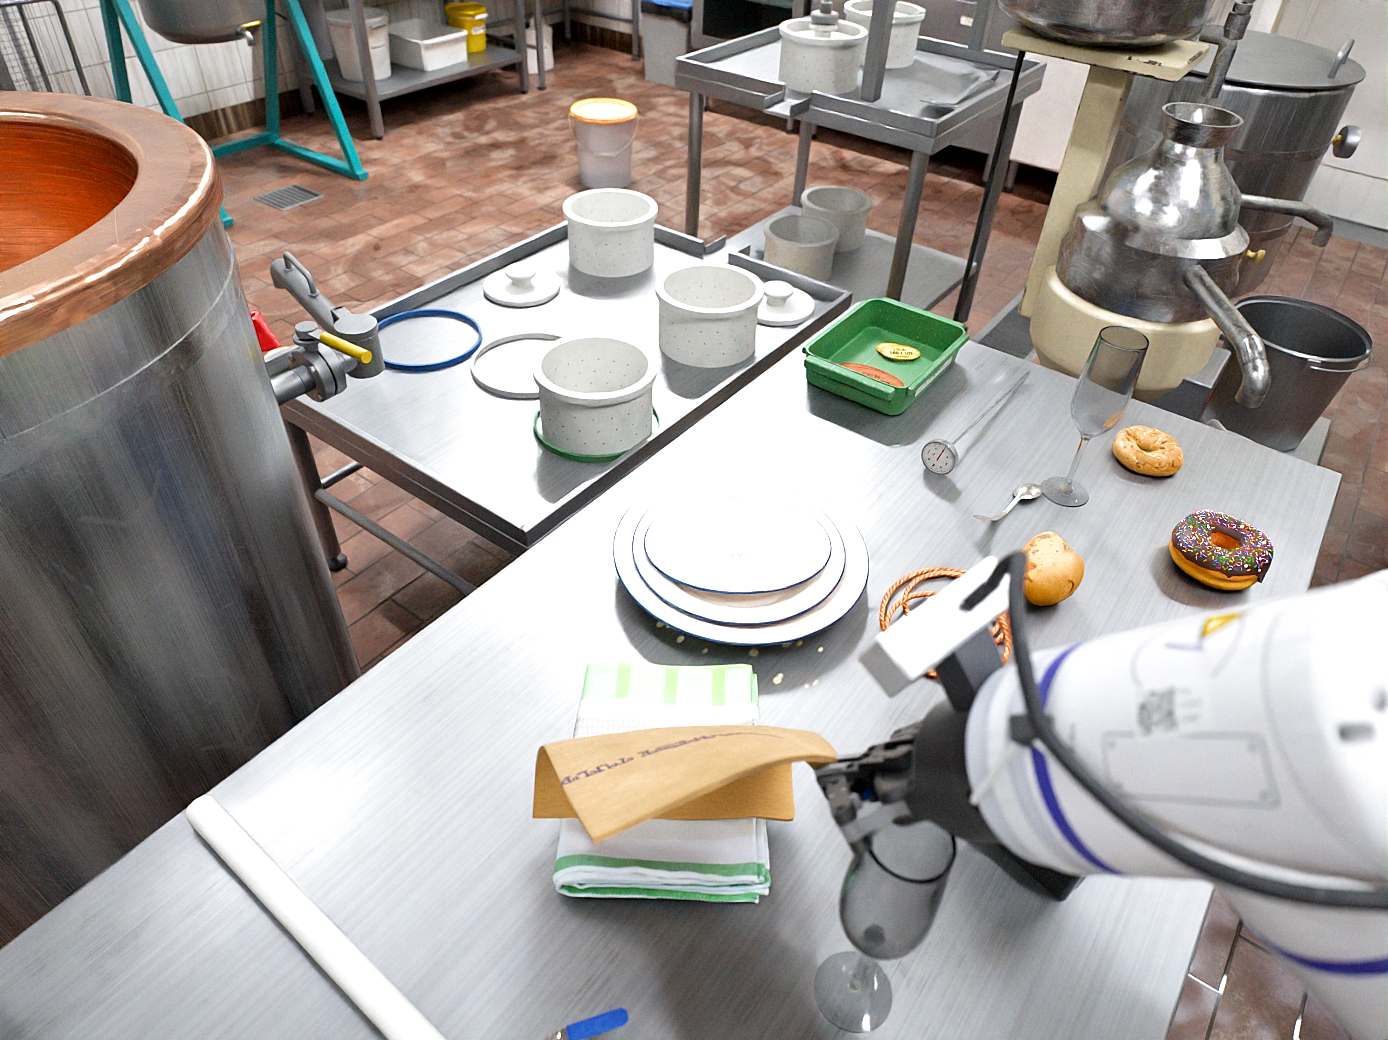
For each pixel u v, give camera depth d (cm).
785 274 216.0
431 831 75.2
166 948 67.1
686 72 240.7
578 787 61.1
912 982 67.4
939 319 134.1
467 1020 64.3
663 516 100.7
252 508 107.7
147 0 319.6
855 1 257.7
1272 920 32.2
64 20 229.7
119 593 92.7
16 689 89.9
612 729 81.3
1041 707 36.4
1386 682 28.0
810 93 232.8
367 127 435.3
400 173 392.7
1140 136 201.4
